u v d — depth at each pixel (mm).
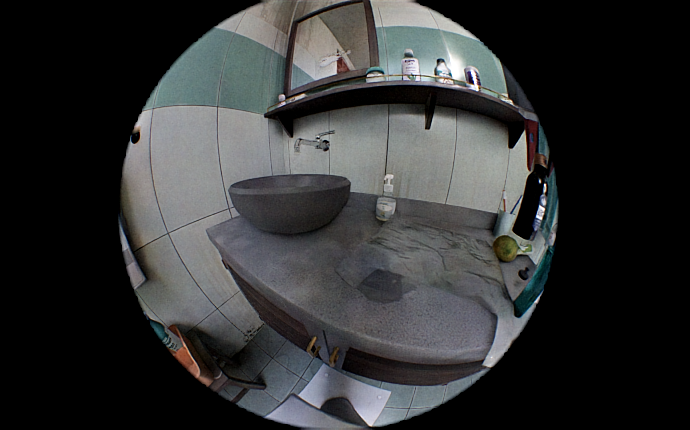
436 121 327
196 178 293
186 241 276
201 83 186
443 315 123
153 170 148
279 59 408
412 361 119
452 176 363
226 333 366
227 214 422
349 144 486
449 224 391
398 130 394
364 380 343
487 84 164
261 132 490
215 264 379
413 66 233
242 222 405
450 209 385
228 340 363
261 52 309
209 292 339
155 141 128
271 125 527
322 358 357
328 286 193
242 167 451
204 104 236
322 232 358
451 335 92
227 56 201
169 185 209
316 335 209
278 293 175
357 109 424
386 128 409
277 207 224
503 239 177
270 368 365
